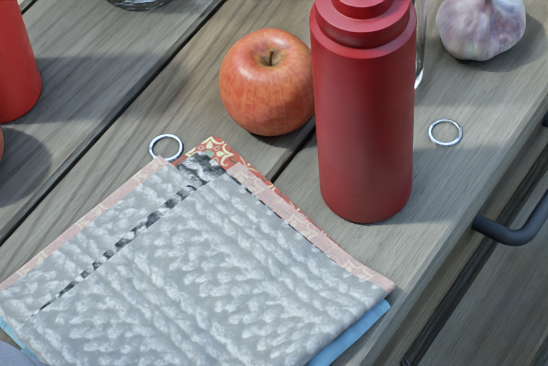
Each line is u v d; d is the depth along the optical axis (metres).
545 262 1.391
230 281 0.750
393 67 0.680
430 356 1.327
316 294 0.743
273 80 0.789
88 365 0.717
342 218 0.791
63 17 0.899
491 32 0.835
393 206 0.779
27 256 0.781
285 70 0.792
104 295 0.747
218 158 0.819
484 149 0.819
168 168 0.810
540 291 1.370
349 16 0.663
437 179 0.806
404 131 0.732
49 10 0.903
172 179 0.803
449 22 0.844
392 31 0.664
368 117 0.705
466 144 0.822
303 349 0.710
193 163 0.813
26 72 0.828
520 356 1.324
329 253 0.771
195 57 0.873
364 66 0.673
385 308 0.749
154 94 0.854
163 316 0.738
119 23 0.894
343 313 0.724
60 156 0.826
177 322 0.735
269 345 0.721
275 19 0.891
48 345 0.725
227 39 0.882
